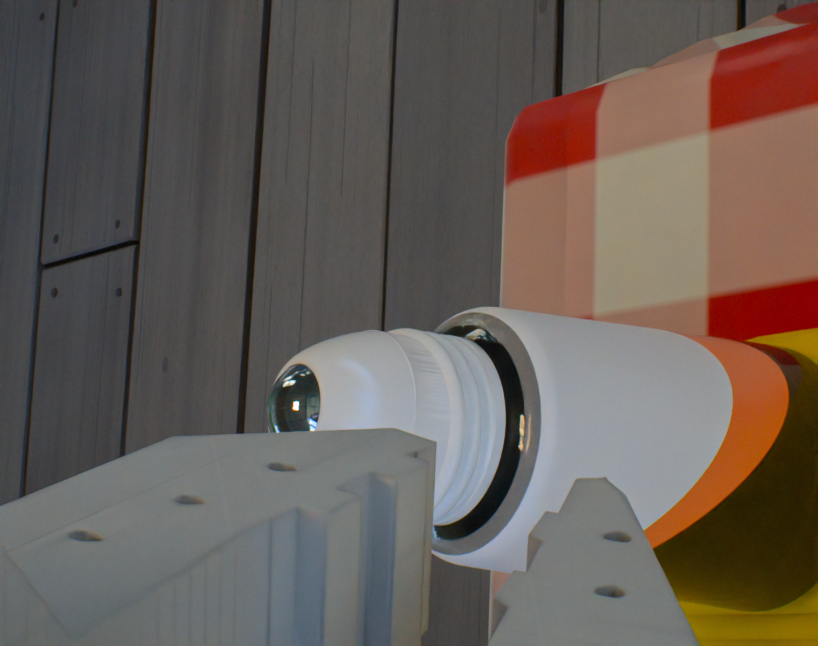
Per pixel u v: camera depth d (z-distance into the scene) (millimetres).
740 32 438
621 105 354
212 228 1857
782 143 325
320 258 1723
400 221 1645
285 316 1749
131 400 1916
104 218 2002
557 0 1548
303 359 263
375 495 153
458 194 1595
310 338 1717
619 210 351
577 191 359
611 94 358
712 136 337
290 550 144
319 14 1780
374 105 1699
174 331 1878
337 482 150
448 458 263
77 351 2006
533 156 370
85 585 127
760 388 290
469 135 1596
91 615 123
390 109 1686
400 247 1640
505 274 373
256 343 1775
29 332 2082
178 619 131
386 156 1678
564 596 134
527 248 367
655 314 341
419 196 1632
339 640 148
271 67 1824
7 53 2215
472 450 264
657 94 348
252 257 1813
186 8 1950
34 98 2152
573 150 362
